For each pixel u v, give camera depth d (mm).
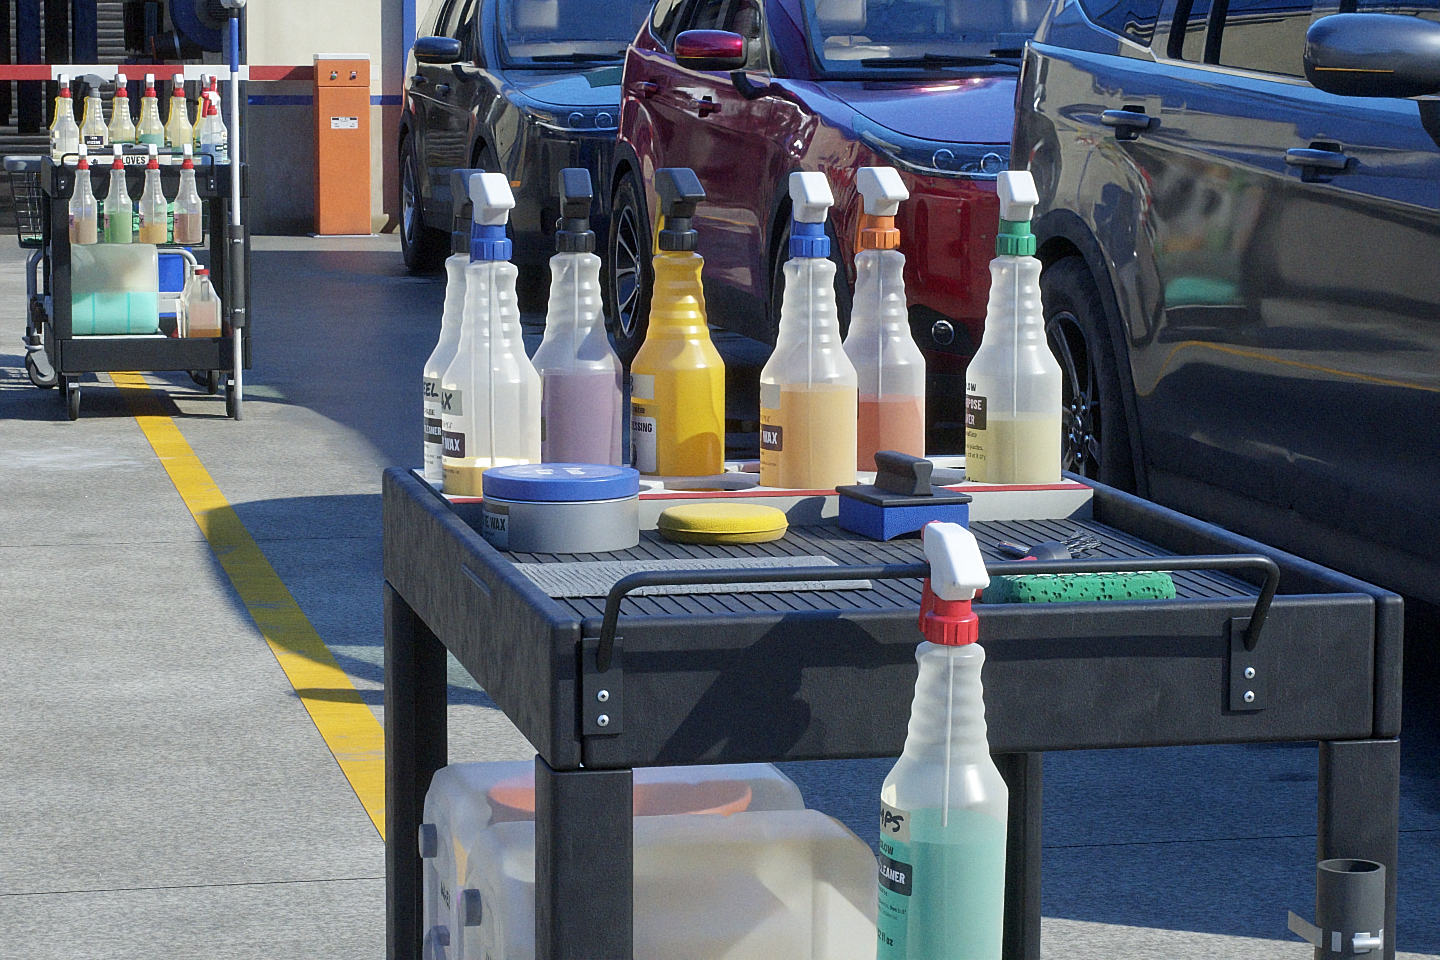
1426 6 25043
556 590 2773
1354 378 6358
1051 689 2577
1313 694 2619
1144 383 7427
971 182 10057
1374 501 6328
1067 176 7900
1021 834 3499
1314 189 6508
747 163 11541
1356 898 2593
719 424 3348
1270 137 6766
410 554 3206
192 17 24887
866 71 11202
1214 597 2609
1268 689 2611
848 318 10422
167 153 11509
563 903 2519
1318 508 6594
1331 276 6442
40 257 12649
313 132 22760
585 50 19194
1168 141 7286
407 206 19477
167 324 12534
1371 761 2635
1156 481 7454
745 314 11770
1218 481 7114
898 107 10512
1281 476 6767
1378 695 2632
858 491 3119
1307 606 2611
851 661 2543
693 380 3322
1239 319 6904
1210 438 7149
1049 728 2580
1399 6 6617
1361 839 2640
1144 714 2594
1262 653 2603
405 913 3373
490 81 16738
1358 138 6361
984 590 2662
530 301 16588
